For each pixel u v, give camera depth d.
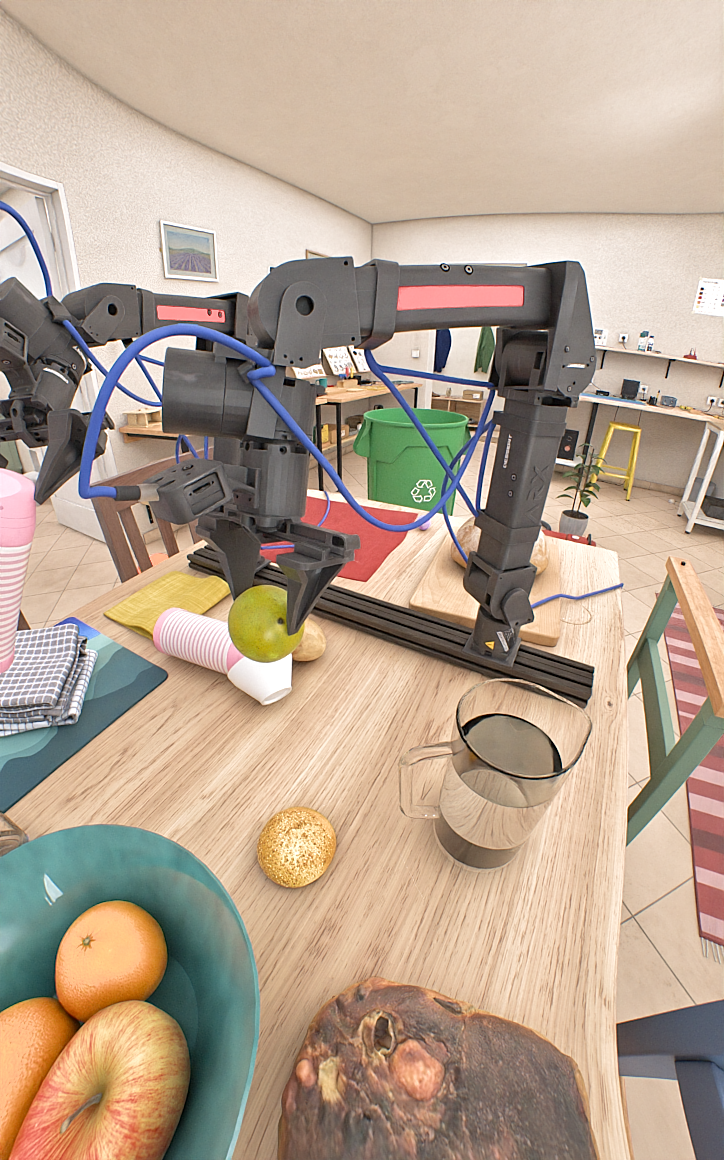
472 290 0.289
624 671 0.566
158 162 1.805
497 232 3.351
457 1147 0.145
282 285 0.240
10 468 3.847
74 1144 0.149
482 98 1.589
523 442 0.389
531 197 2.773
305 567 0.281
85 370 0.406
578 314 0.313
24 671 0.455
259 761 0.444
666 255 2.825
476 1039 0.177
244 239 2.527
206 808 0.390
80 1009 0.192
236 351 0.236
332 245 3.375
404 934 0.295
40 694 0.429
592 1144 0.151
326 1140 0.149
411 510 1.103
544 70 1.405
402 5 1.169
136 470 0.876
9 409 0.321
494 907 0.311
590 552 0.902
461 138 1.964
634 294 3.096
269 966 0.270
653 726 0.593
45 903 0.244
